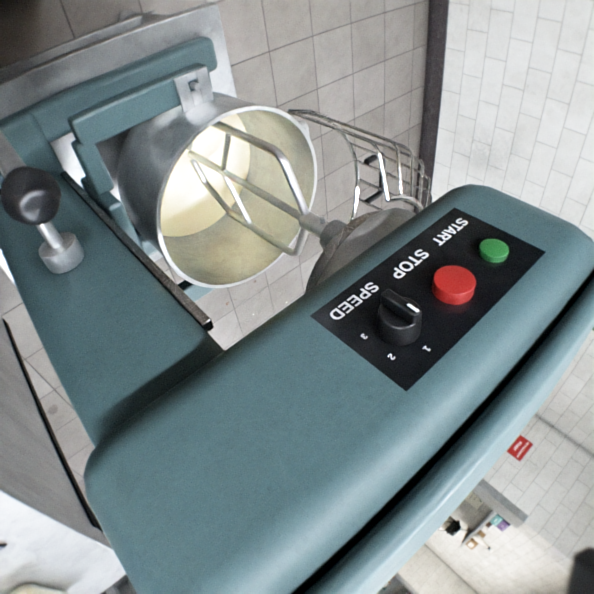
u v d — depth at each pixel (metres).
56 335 0.426
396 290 0.354
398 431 0.276
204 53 0.788
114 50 0.720
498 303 0.331
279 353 0.328
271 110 0.639
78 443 1.744
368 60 1.660
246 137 0.575
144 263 0.509
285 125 0.727
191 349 0.387
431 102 1.999
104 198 0.607
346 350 0.321
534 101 1.599
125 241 0.546
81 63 0.696
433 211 0.427
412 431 0.277
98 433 0.345
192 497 0.260
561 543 2.089
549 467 2.391
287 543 0.239
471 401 0.294
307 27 1.398
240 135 0.584
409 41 1.747
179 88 0.603
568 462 2.387
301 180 0.813
